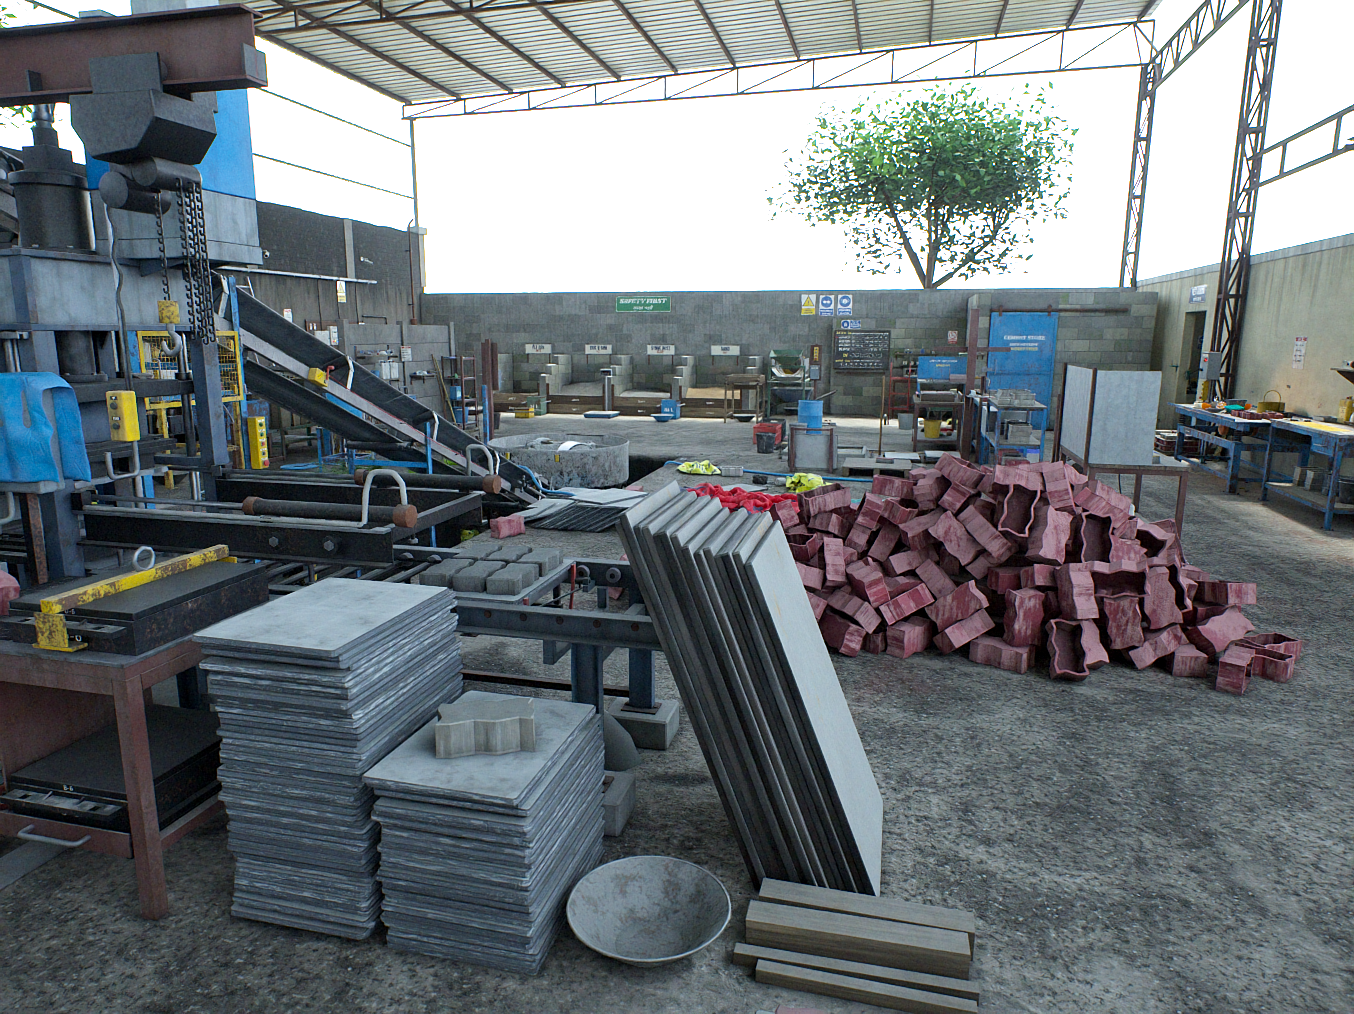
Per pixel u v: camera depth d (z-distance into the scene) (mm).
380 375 13096
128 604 2531
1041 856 2907
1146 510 8618
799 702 2574
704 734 2650
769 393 17271
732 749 2643
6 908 2629
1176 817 3145
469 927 2379
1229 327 12115
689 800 3248
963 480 5144
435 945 2425
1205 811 3185
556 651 3136
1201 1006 2261
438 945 2423
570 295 19836
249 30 2669
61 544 3361
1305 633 5086
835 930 2409
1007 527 4776
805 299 18559
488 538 7359
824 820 2614
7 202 3831
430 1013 2229
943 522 4876
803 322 18660
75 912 2612
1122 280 17019
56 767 2711
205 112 2861
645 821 3108
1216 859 2894
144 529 3371
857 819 2733
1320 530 7763
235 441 10914
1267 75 11054
